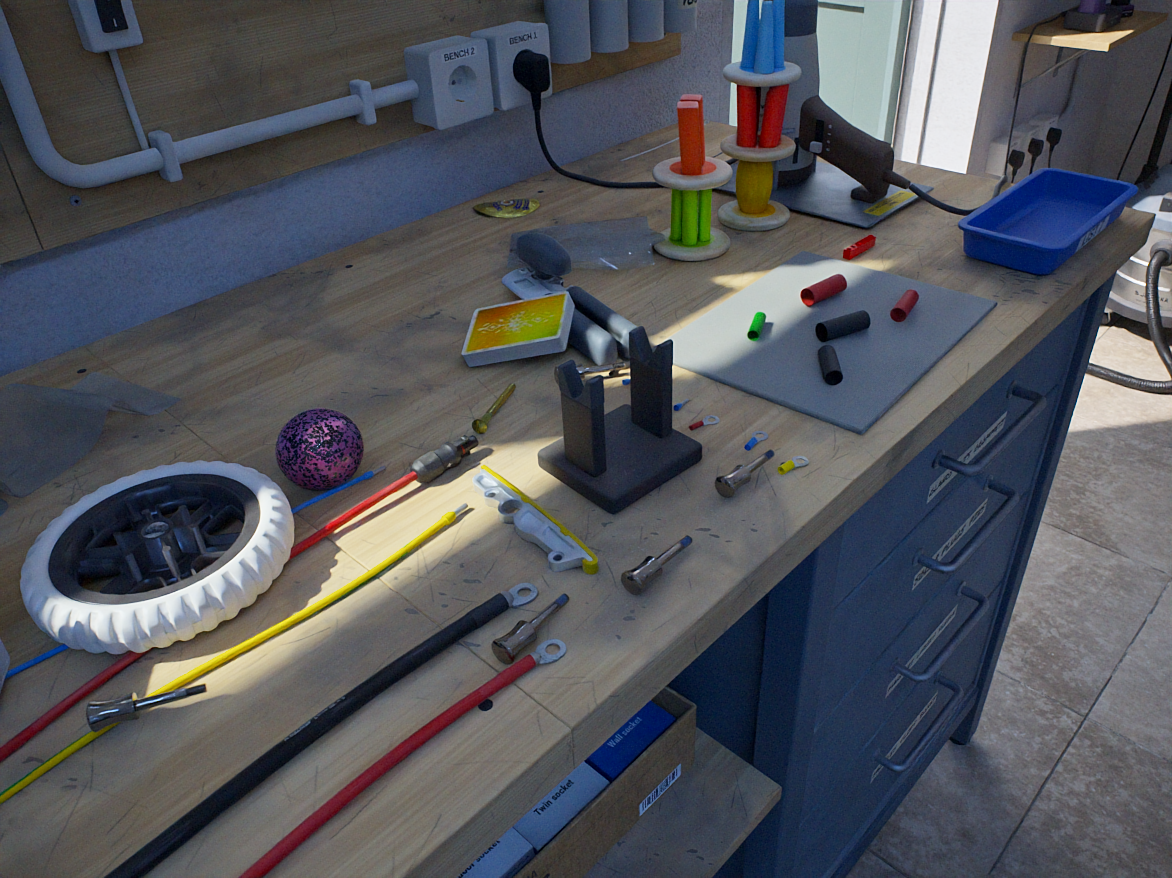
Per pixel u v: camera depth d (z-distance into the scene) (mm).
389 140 1030
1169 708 1534
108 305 891
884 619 919
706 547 580
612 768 801
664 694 854
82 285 866
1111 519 1932
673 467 632
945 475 887
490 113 1061
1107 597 1749
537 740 466
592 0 1130
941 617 1089
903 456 687
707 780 862
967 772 1453
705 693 951
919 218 1005
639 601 544
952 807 1404
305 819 428
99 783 456
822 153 1040
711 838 814
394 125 1027
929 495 873
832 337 770
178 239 916
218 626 542
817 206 1028
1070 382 1092
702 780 862
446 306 879
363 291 915
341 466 622
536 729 471
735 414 703
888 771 1191
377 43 975
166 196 875
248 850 423
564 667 505
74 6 749
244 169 920
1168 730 1499
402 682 501
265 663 517
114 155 828
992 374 773
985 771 1453
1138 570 1804
